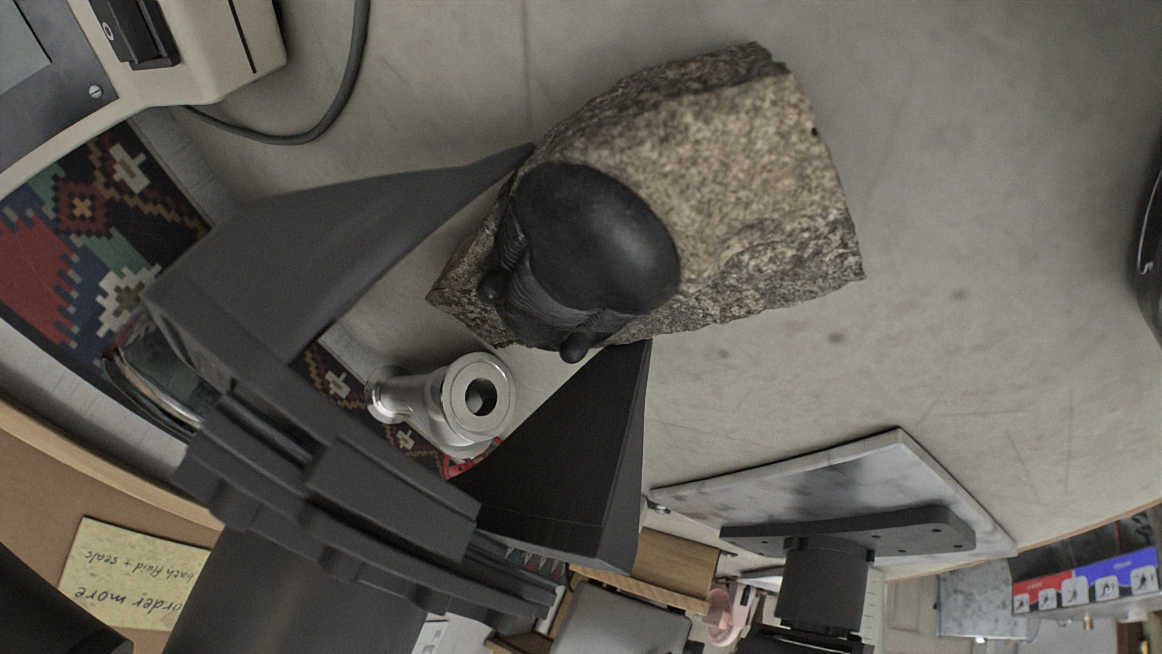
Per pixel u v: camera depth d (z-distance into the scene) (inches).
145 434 5.67
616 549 3.55
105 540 4.36
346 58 3.08
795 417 5.74
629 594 26.29
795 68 2.04
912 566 9.96
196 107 4.23
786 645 6.92
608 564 3.42
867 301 3.43
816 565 7.70
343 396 11.72
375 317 9.15
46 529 3.11
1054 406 2.83
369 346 11.45
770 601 67.39
